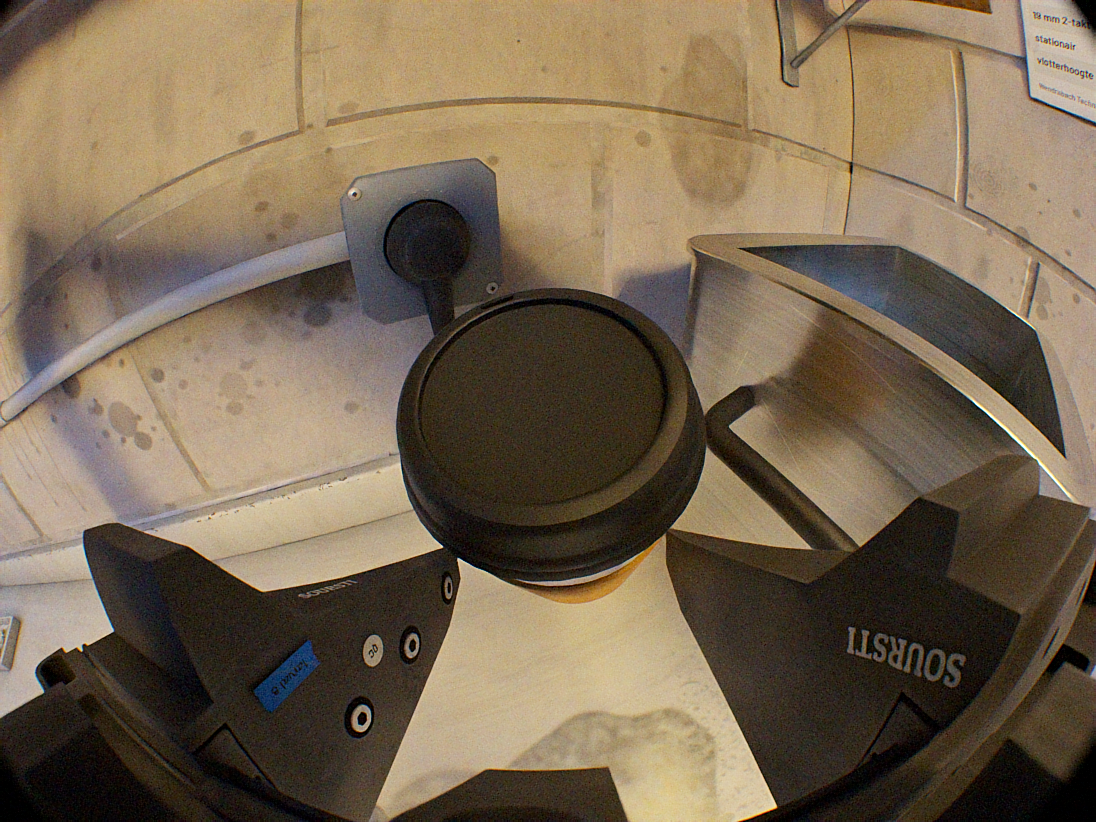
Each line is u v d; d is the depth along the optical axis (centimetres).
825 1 18.7
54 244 8.0
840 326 9.6
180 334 16.6
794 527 9.3
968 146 15.5
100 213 9.9
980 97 10.1
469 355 8.4
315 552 25.2
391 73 15.2
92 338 11.8
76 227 8.9
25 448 9.7
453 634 20.7
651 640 19.8
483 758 14.1
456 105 18.0
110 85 5.7
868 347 8.8
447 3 13.7
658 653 19.0
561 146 21.2
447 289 16.1
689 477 6.7
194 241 14.7
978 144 13.9
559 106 20.2
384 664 5.5
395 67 15.0
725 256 13.3
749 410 14.3
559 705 16.8
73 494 14.4
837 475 10.7
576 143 21.4
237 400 20.3
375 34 13.4
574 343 8.2
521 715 16.4
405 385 7.9
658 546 25.5
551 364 7.9
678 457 6.3
